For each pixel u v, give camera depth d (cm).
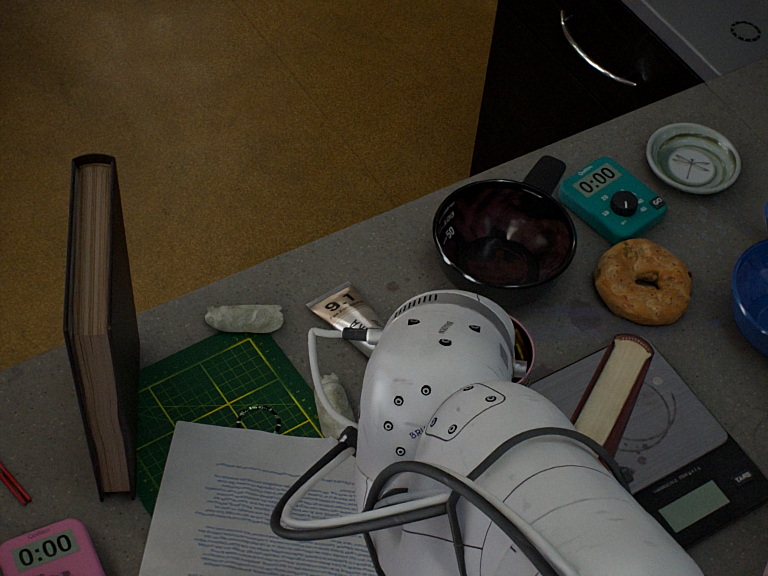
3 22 275.5
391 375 67.9
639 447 113.3
